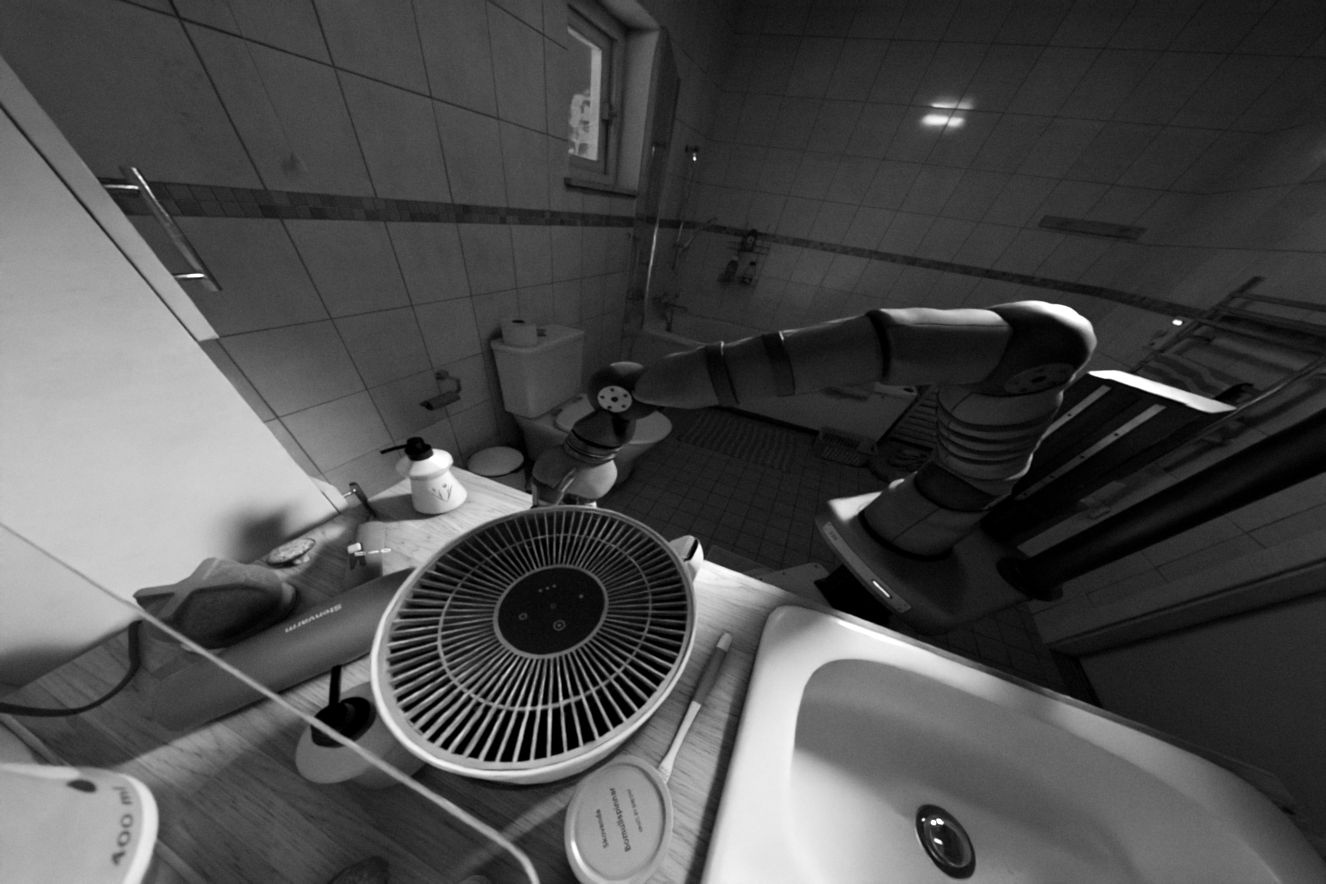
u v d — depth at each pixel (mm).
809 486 1955
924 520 588
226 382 422
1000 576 609
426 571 236
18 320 295
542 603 237
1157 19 1414
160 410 386
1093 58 1518
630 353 2510
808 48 1781
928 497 595
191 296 657
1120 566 1223
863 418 2190
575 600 242
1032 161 1752
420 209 926
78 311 317
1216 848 361
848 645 462
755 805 325
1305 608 884
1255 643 930
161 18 516
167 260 616
